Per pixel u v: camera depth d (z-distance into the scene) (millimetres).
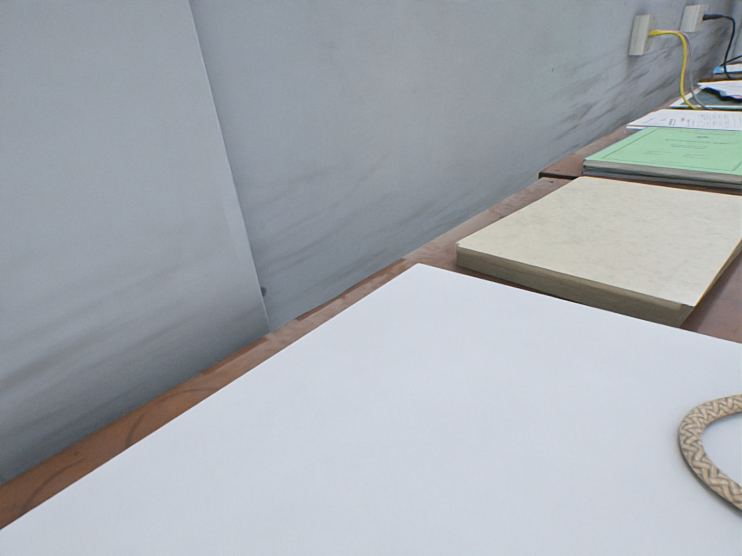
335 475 239
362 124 528
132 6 293
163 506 230
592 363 300
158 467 252
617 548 195
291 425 272
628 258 431
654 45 1241
